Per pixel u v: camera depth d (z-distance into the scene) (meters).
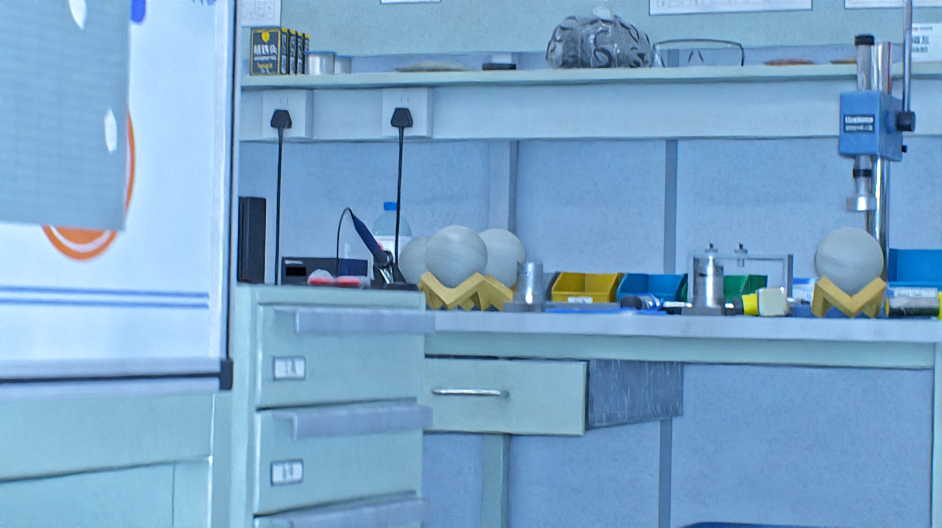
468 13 4.513
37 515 2.364
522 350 3.750
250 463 2.287
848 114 3.750
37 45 1.929
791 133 4.103
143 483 2.320
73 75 1.979
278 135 4.414
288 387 2.351
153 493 2.316
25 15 1.912
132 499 2.325
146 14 2.091
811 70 4.014
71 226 1.979
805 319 3.534
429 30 4.542
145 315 2.096
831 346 3.567
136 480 2.323
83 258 2.000
